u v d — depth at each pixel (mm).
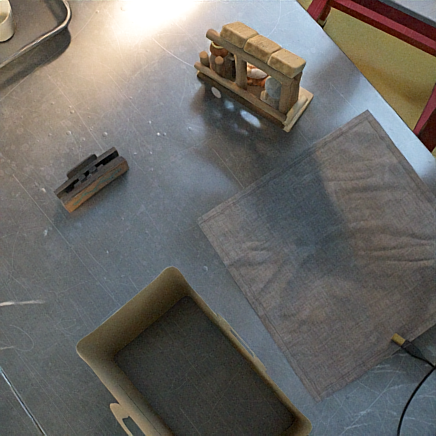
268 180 904
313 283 869
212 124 926
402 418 823
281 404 836
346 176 902
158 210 900
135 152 920
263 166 909
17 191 913
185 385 846
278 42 952
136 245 890
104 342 759
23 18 974
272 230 887
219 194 902
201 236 890
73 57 957
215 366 850
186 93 938
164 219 897
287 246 882
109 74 949
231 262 879
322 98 930
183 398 842
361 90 931
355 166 904
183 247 887
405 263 872
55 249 892
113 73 949
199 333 860
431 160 904
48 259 889
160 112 932
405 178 898
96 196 907
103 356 802
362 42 1999
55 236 896
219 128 924
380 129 916
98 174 876
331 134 916
